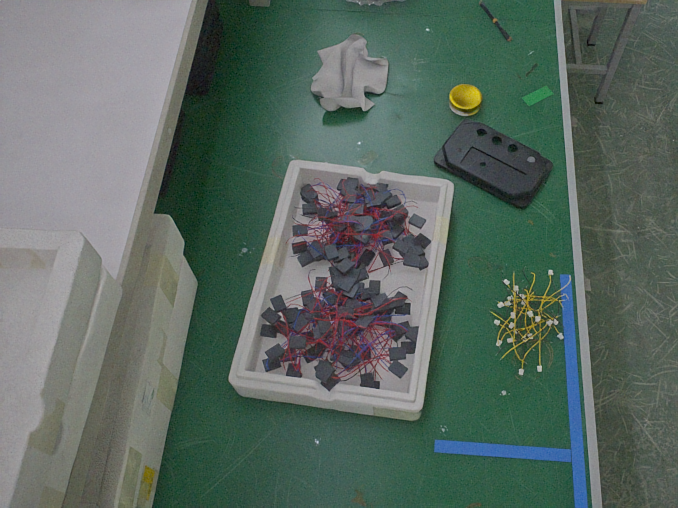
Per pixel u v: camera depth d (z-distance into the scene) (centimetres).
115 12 93.3
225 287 113.7
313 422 104.1
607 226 210.8
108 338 71.3
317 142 128.3
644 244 208.4
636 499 173.5
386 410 101.2
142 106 86.1
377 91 133.6
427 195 119.7
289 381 99.7
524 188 123.0
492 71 138.6
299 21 142.4
